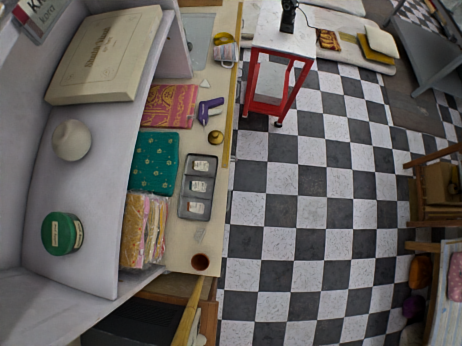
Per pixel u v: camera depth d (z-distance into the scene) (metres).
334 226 1.455
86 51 0.408
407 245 1.362
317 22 1.849
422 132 1.649
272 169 1.558
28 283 0.278
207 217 0.715
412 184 1.514
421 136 1.639
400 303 1.279
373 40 1.550
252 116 1.659
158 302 0.662
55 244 0.311
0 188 0.295
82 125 0.359
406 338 1.107
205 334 0.651
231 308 1.323
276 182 1.535
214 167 0.756
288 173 1.551
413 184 1.513
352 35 1.816
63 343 0.177
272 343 1.250
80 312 0.254
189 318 0.325
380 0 2.192
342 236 1.436
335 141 1.613
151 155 0.741
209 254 0.688
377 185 1.525
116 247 0.356
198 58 0.877
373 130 1.642
